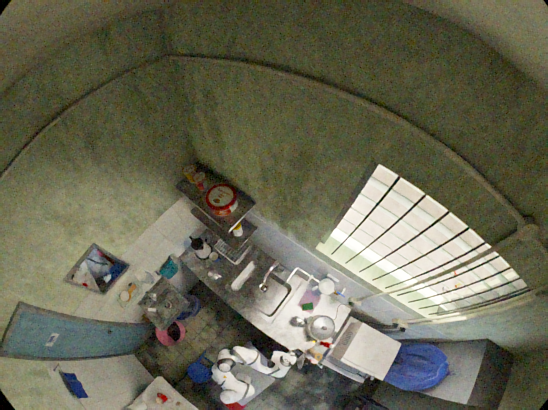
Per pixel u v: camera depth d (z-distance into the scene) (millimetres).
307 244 1091
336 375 1700
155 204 1122
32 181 346
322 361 1243
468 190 322
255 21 360
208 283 1549
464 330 621
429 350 846
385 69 295
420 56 228
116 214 866
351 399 1411
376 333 1157
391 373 1012
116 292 1065
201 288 2284
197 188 1174
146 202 1044
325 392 1562
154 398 904
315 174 662
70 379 422
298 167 692
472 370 429
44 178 401
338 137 500
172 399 947
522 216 216
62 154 450
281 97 516
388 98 337
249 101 600
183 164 1171
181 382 1501
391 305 964
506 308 326
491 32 67
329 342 1209
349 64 335
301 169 690
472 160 278
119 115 624
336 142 516
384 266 988
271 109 572
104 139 616
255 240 1674
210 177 1232
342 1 229
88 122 504
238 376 1106
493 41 84
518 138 162
